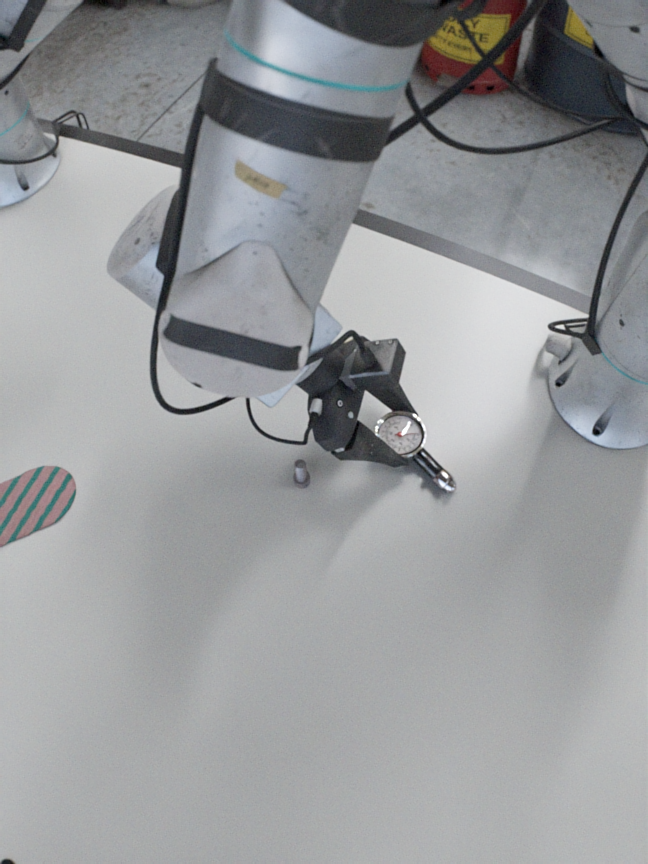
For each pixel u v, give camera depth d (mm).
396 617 704
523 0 1974
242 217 392
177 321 441
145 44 2506
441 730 652
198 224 414
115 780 630
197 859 594
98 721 657
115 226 935
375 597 713
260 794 627
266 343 447
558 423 794
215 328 443
